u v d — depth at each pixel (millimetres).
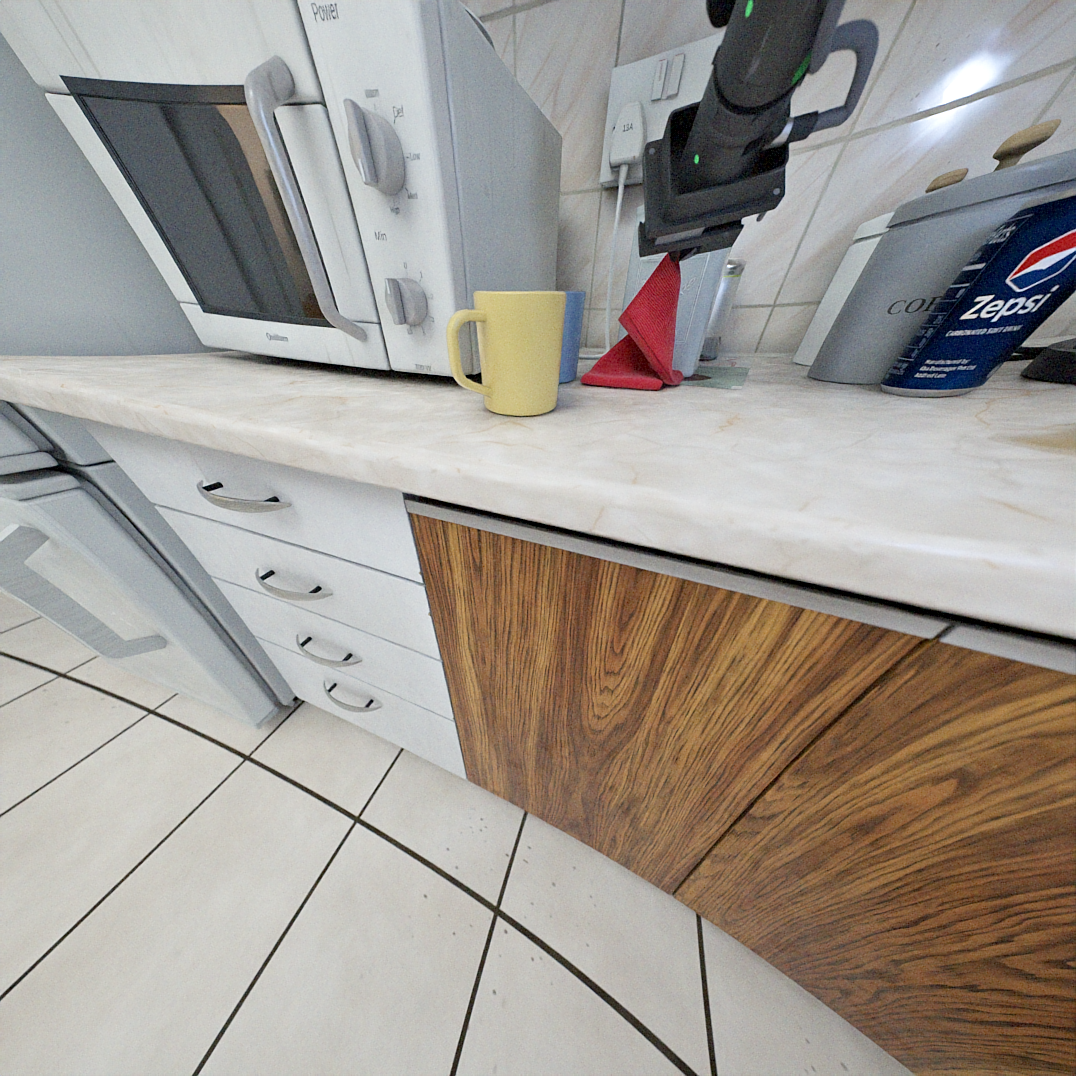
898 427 291
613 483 215
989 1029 416
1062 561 159
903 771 288
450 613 419
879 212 507
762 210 310
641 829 531
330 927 664
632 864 613
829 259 537
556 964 627
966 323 329
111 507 576
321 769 850
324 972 631
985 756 256
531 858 720
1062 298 315
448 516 327
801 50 236
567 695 418
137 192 449
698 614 280
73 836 798
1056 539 166
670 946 645
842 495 201
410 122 307
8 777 895
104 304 531
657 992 613
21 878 763
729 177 287
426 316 384
